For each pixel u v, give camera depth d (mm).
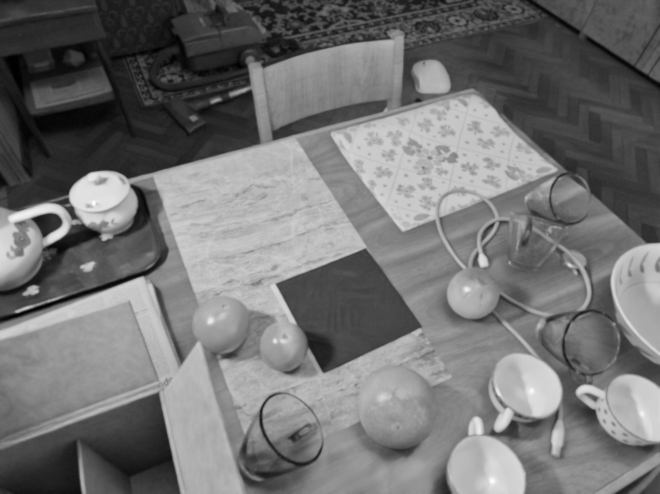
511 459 549
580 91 2459
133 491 555
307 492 565
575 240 830
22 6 1600
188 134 2120
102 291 727
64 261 755
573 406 644
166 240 794
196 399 376
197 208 839
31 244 695
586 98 2421
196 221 821
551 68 2588
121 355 416
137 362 422
